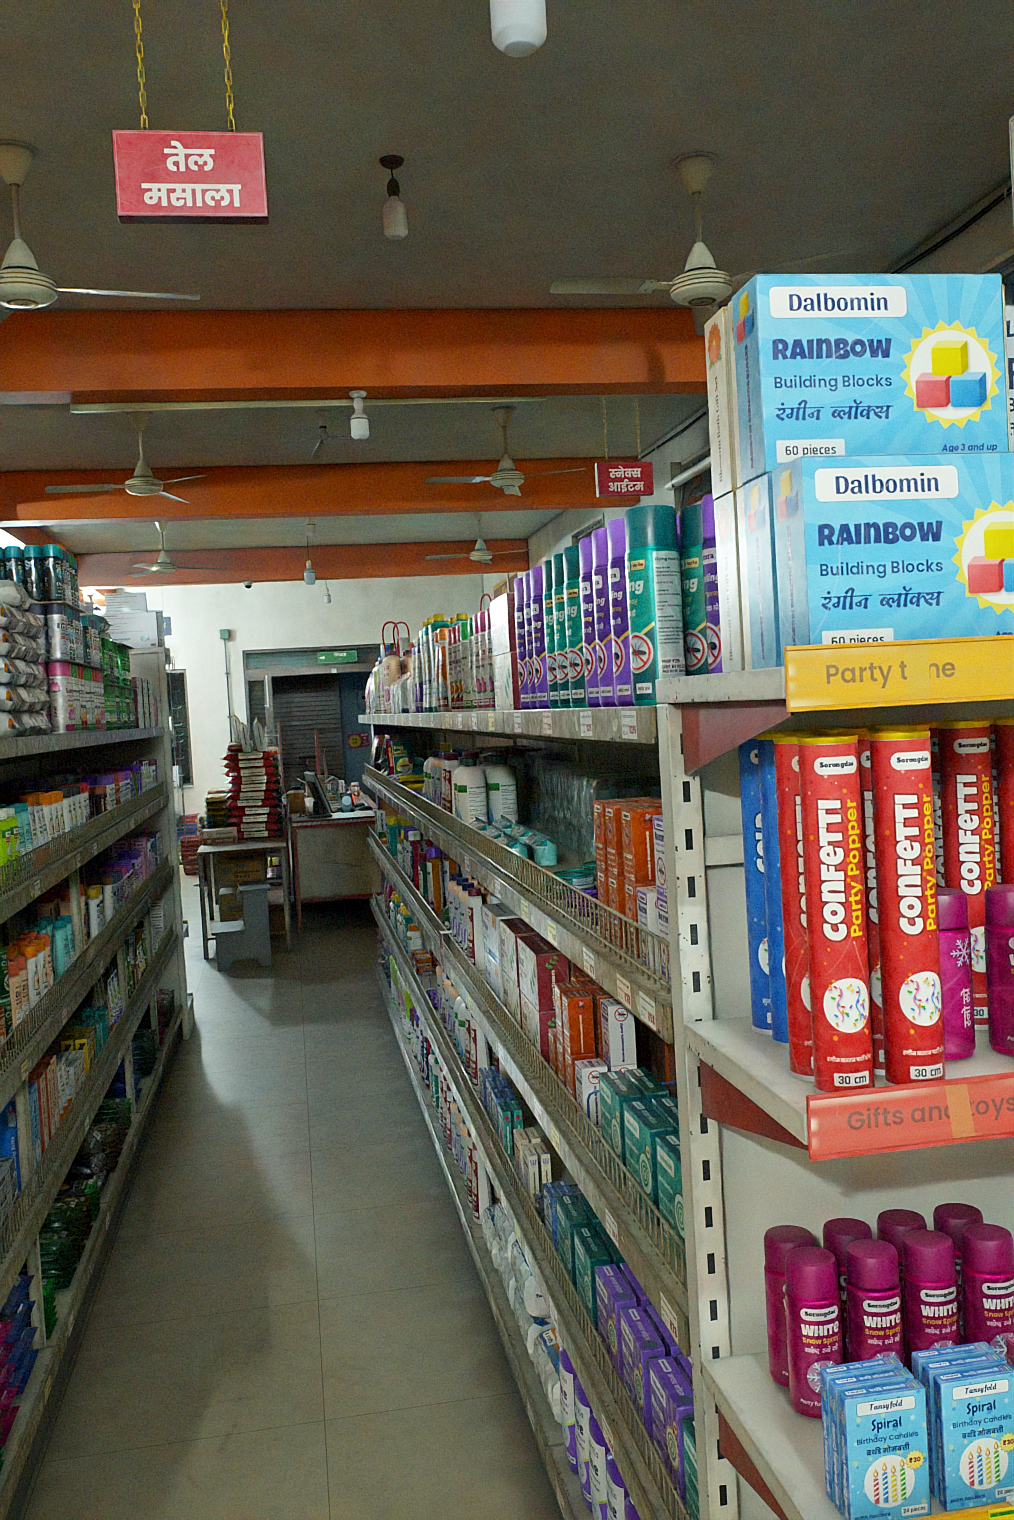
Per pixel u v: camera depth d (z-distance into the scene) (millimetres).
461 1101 3388
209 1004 7139
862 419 1128
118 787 4812
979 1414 1091
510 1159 2931
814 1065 1087
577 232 4848
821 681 1025
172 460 8619
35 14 3166
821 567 1050
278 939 9107
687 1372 1724
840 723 1403
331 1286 3530
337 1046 6079
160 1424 2883
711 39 3473
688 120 3955
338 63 3488
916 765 1065
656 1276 1536
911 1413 1078
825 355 1121
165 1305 3472
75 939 3725
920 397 1136
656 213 4702
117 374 5448
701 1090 1352
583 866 2313
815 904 1070
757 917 1282
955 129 4129
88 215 4425
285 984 7558
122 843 5457
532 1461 2662
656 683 1372
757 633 1161
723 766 1382
